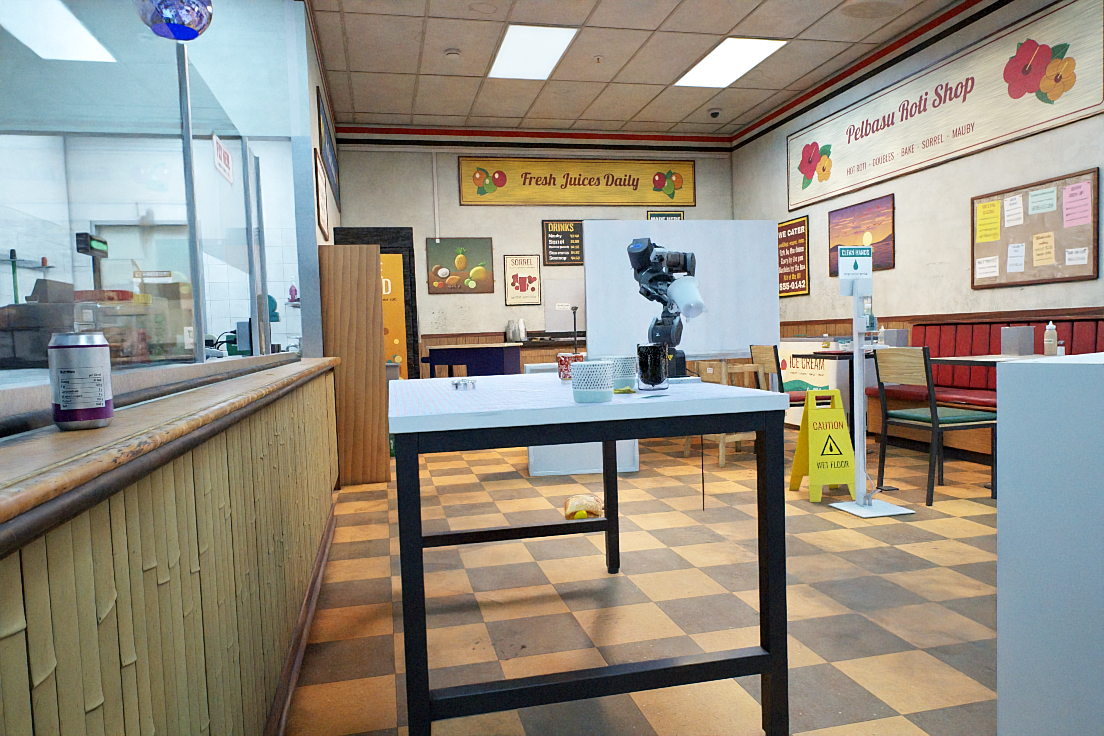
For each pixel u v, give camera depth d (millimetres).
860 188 6743
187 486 1156
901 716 1825
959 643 2223
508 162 8542
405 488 1504
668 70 6841
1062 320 4735
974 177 5484
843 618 2445
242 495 1581
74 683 711
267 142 6380
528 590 2821
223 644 1339
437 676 2130
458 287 8479
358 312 4973
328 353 4942
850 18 5825
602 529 2959
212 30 4603
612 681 1618
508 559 3221
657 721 1842
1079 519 1492
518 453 6106
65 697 693
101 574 795
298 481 2592
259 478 1791
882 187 6481
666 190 8988
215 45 4610
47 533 629
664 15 5645
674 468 5200
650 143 8928
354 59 6305
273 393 1818
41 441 817
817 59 6698
